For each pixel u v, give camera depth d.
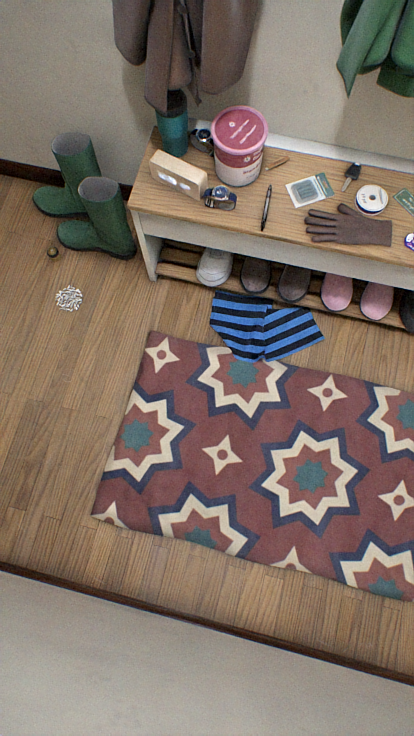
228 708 0.817
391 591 1.515
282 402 1.687
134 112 1.515
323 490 1.604
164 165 1.346
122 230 1.695
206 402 1.693
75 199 1.828
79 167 1.634
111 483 1.621
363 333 1.763
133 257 1.866
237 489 1.609
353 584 1.522
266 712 0.847
